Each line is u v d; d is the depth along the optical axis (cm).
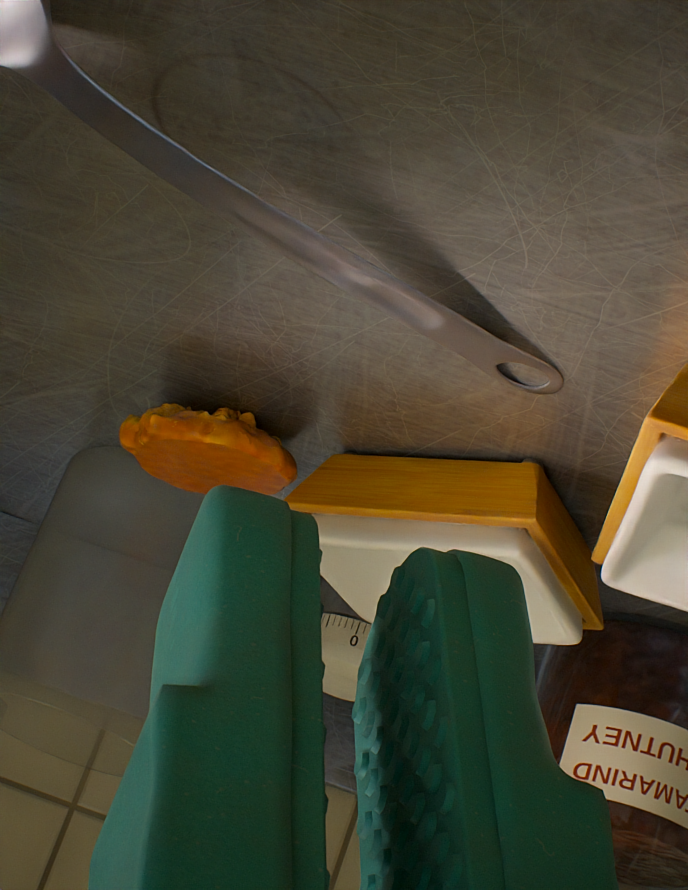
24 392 77.1
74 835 85.0
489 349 58.7
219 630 14.3
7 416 80.3
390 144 51.2
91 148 56.9
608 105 46.2
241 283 61.8
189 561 16.0
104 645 89.5
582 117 47.0
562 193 50.5
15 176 60.2
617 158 48.1
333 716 88.6
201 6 48.2
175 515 84.4
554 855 13.2
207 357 67.9
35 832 84.9
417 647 15.7
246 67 50.1
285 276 60.3
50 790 86.0
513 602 16.1
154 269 63.0
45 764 86.7
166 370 70.2
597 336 56.9
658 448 54.2
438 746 14.4
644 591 62.8
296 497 69.5
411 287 55.6
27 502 90.0
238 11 47.8
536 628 70.3
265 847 12.1
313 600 15.0
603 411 61.3
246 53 49.5
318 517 69.2
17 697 88.3
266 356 66.2
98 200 59.8
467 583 16.0
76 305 67.6
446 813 13.7
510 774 13.8
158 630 16.8
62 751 87.1
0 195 61.8
